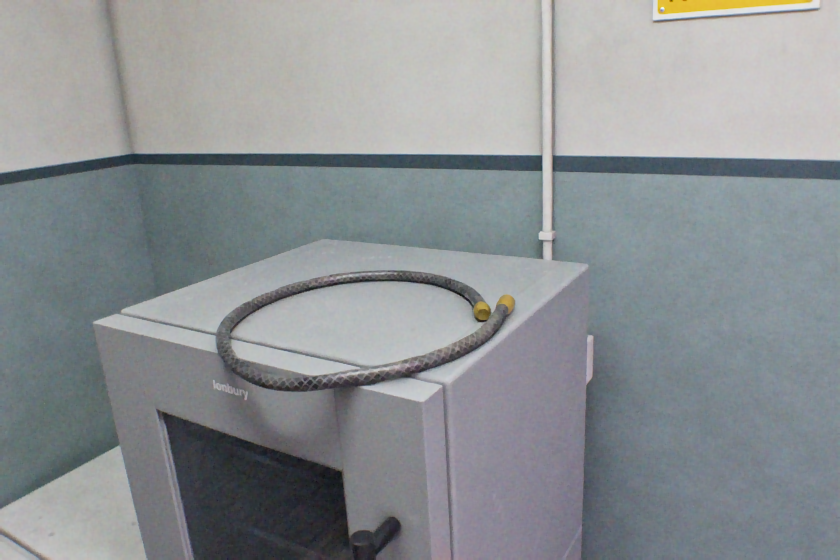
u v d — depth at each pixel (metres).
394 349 0.667
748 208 0.870
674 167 0.906
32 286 1.363
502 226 1.074
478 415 0.655
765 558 0.993
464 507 0.651
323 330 0.731
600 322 1.030
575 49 0.932
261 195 1.344
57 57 1.353
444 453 0.607
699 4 0.829
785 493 0.949
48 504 1.323
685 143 0.890
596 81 0.929
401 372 0.599
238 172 1.361
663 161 0.912
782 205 0.847
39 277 1.374
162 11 1.348
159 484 0.838
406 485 0.599
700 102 0.865
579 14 0.915
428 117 1.089
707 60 0.846
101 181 1.474
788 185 0.837
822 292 0.850
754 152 0.848
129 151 1.527
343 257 1.043
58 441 1.448
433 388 0.583
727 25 0.822
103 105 1.457
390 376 0.597
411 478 0.593
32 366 1.380
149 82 1.430
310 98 1.208
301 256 1.065
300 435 0.659
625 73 0.905
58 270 1.409
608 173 0.958
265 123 1.283
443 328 0.717
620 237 0.975
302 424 0.653
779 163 0.835
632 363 1.021
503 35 0.982
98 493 1.355
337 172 1.223
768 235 0.867
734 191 0.874
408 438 0.581
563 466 0.931
